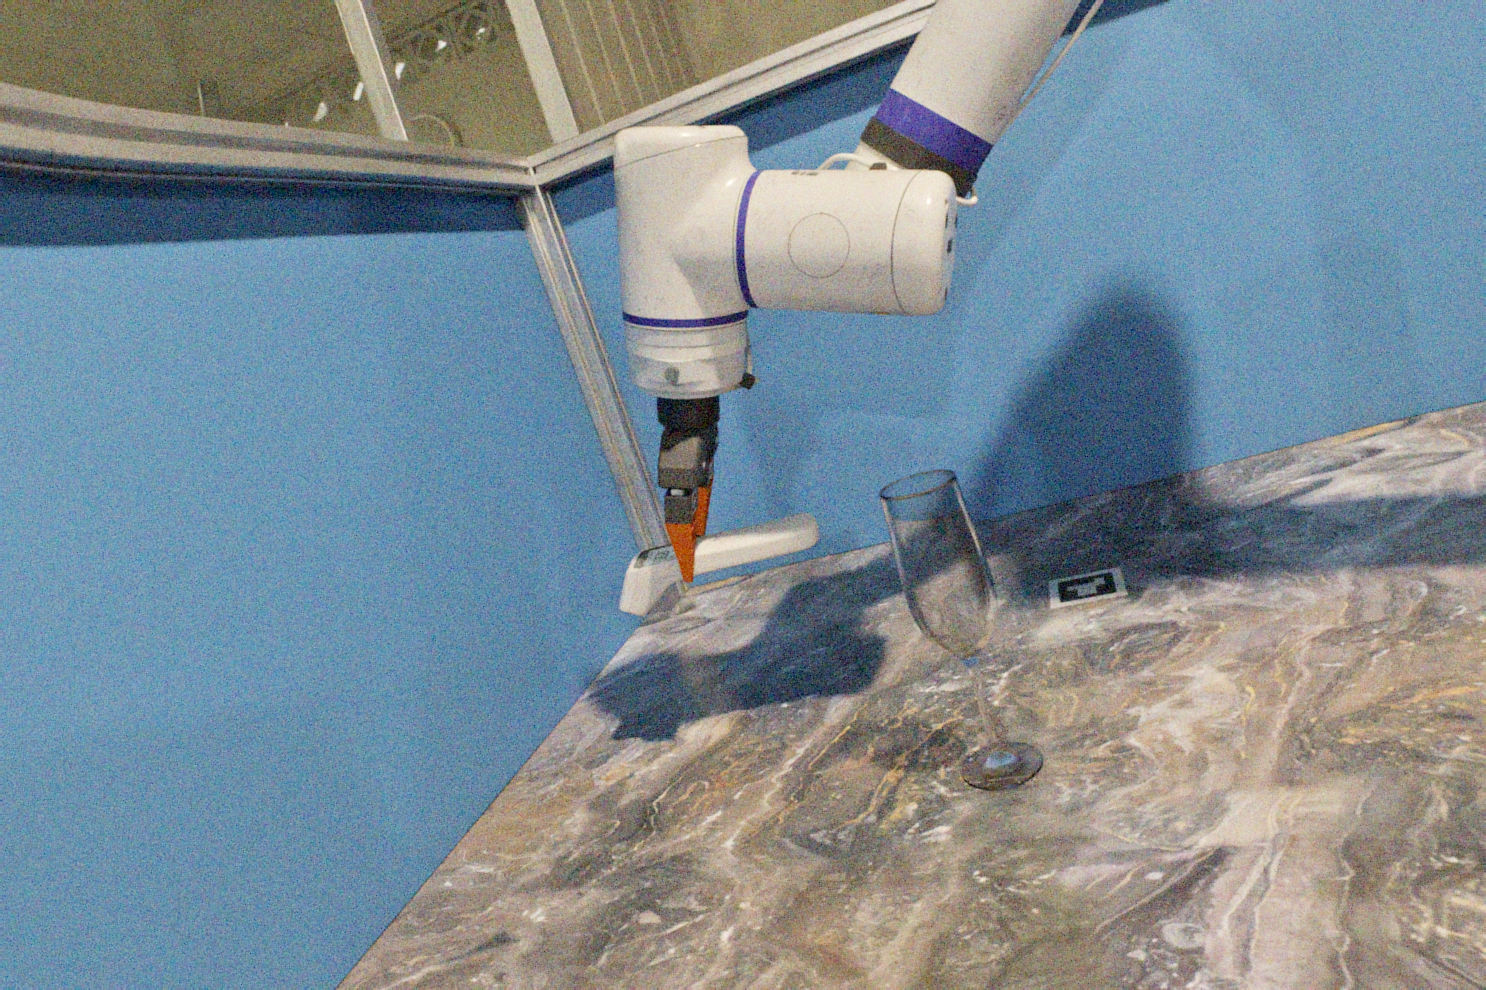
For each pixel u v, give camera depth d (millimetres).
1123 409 1096
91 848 499
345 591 738
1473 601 632
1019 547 1038
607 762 845
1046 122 1044
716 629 1099
